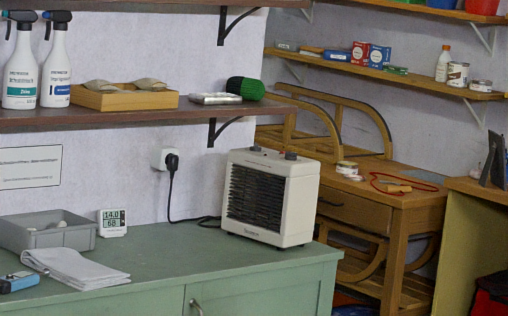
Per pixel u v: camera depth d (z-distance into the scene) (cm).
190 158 348.7
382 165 506.4
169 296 296.1
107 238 323.1
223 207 338.2
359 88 534.3
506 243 474.2
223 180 359.1
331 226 485.3
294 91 556.3
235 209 336.4
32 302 267.6
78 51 315.3
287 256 323.4
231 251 322.8
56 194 320.0
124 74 326.8
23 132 309.1
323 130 552.1
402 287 484.0
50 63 296.4
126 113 302.2
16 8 300.0
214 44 345.8
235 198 335.9
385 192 451.2
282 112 338.3
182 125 344.2
